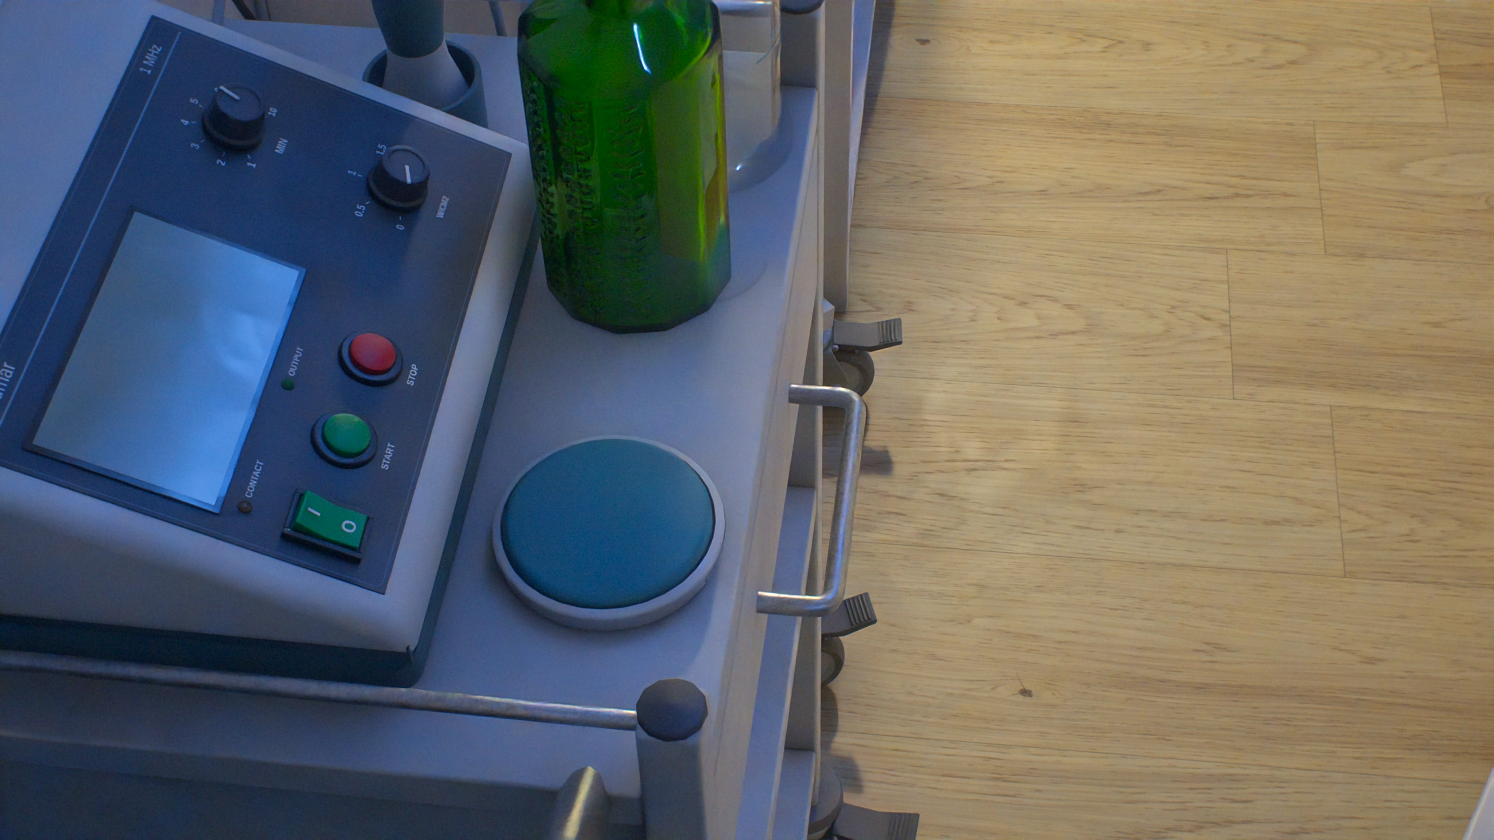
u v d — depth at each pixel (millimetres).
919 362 2086
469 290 940
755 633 1001
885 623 1889
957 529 1954
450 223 958
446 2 1894
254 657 855
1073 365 2078
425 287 932
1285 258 2164
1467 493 1965
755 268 1020
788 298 1031
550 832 806
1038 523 1956
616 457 925
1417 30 2386
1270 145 2272
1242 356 2080
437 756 850
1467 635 1865
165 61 950
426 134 984
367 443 866
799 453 1324
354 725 861
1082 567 1922
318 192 940
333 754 852
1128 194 2229
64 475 813
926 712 1828
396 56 1012
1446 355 2075
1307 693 1831
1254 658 1855
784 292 1011
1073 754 1798
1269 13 2411
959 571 1923
